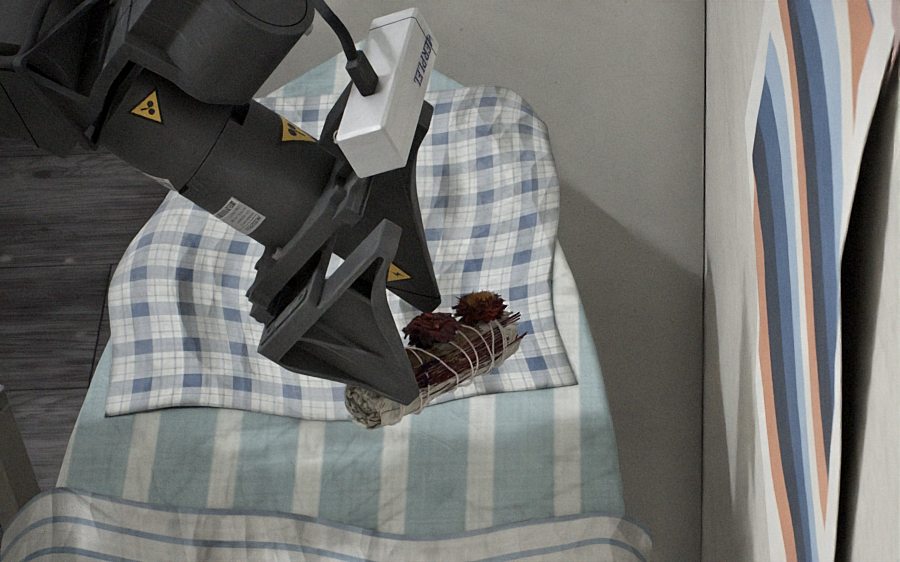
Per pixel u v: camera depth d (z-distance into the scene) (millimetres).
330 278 1037
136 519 1242
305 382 1306
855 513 618
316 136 1447
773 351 860
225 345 1328
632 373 1828
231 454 1273
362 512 1242
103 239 2618
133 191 2671
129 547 1229
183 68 977
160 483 1260
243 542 1229
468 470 1259
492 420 1283
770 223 861
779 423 844
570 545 1217
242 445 1277
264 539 1230
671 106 1607
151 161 1013
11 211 2656
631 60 1574
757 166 890
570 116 1613
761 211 885
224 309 1347
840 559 667
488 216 1392
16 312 2544
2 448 1372
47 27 968
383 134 964
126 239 2617
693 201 1680
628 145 1636
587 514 1230
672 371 1827
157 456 1274
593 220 1694
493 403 1292
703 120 1618
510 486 1251
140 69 989
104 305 2548
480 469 1260
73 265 2593
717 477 1606
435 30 1551
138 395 1302
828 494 644
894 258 511
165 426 1288
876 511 564
